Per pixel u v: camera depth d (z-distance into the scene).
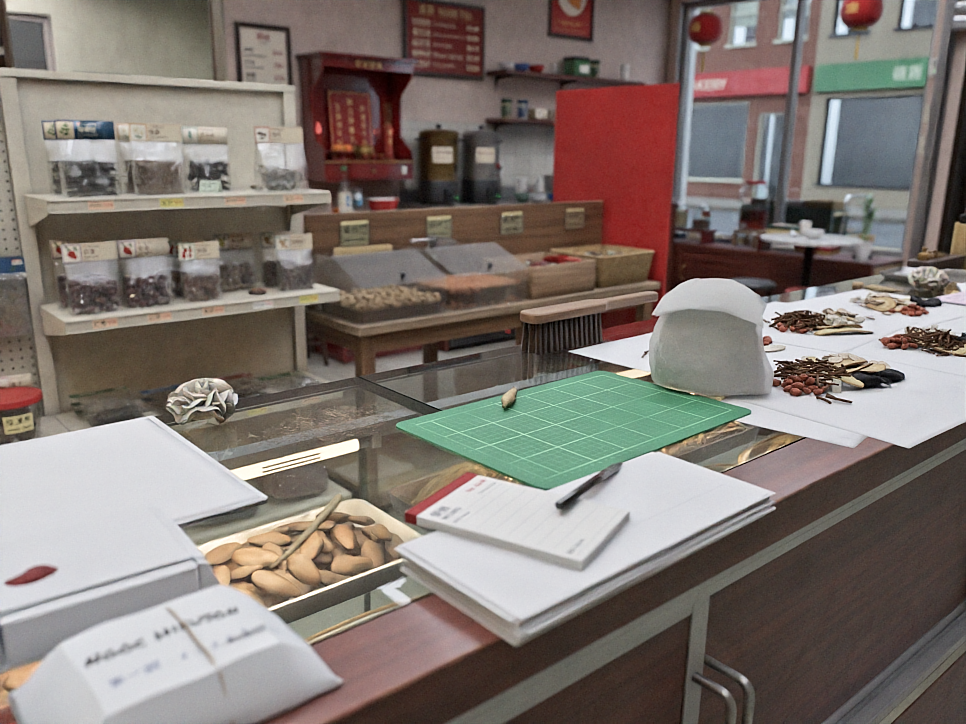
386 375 4.590
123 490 0.716
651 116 3.426
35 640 0.483
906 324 1.463
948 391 1.056
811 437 0.881
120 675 0.420
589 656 0.587
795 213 6.356
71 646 0.446
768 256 5.760
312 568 0.910
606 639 0.597
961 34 5.011
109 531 0.579
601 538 0.592
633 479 0.719
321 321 2.739
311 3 4.617
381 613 0.859
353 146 4.914
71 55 6.259
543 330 1.221
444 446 0.837
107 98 2.261
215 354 2.619
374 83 4.965
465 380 3.542
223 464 0.837
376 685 0.468
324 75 4.743
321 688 0.459
